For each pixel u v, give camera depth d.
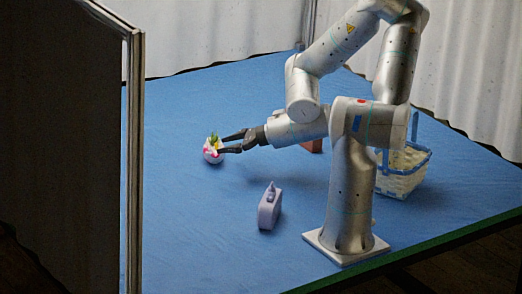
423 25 3.248
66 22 2.620
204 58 4.257
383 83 3.074
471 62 3.822
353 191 3.098
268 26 4.377
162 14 4.065
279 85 4.165
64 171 2.809
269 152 3.703
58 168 2.838
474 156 3.770
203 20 4.187
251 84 4.157
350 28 3.293
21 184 3.040
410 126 3.937
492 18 3.679
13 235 3.288
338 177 3.099
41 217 2.980
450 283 4.649
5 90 3.027
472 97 3.859
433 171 3.660
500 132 3.794
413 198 3.499
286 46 4.450
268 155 3.685
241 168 3.597
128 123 2.518
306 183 3.539
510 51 3.675
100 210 2.668
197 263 3.111
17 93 2.926
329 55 3.353
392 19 3.232
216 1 4.190
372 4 3.200
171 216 3.317
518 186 3.609
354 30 3.290
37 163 2.918
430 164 3.701
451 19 3.840
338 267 3.138
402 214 3.410
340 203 3.125
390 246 3.225
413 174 3.440
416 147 3.552
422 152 3.543
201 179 3.519
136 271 2.694
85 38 2.529
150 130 3.787
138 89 2.480
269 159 3.661
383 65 3.110
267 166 3.619
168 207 3.361
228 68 4.270
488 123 3.823
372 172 3.093
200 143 3.728
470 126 3.875
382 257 3.204
